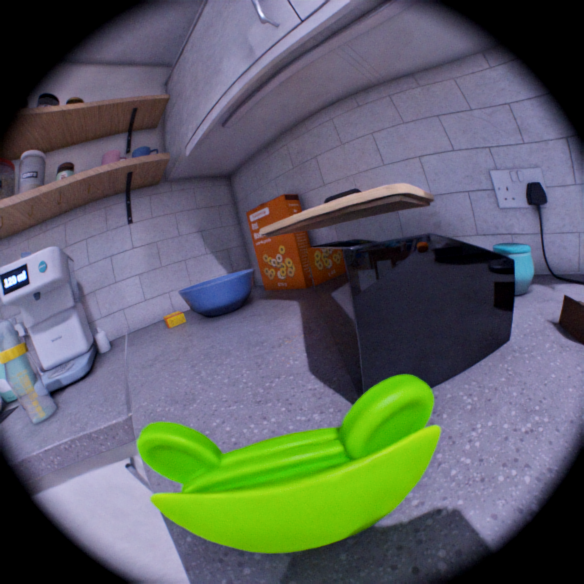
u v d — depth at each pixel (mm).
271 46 189
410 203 289
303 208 684
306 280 673
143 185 635
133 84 453
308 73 296
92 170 354
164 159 528
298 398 187
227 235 926
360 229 568
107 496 128
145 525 148
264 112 461
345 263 124
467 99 194
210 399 208
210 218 868
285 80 319
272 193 760
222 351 337
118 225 603
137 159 460
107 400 207
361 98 389
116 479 153
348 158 509
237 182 889
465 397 113
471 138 247
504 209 259
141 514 154
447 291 126
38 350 238
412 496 61
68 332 326
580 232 112
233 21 187
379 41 161
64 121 232
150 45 333
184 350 373
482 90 154
